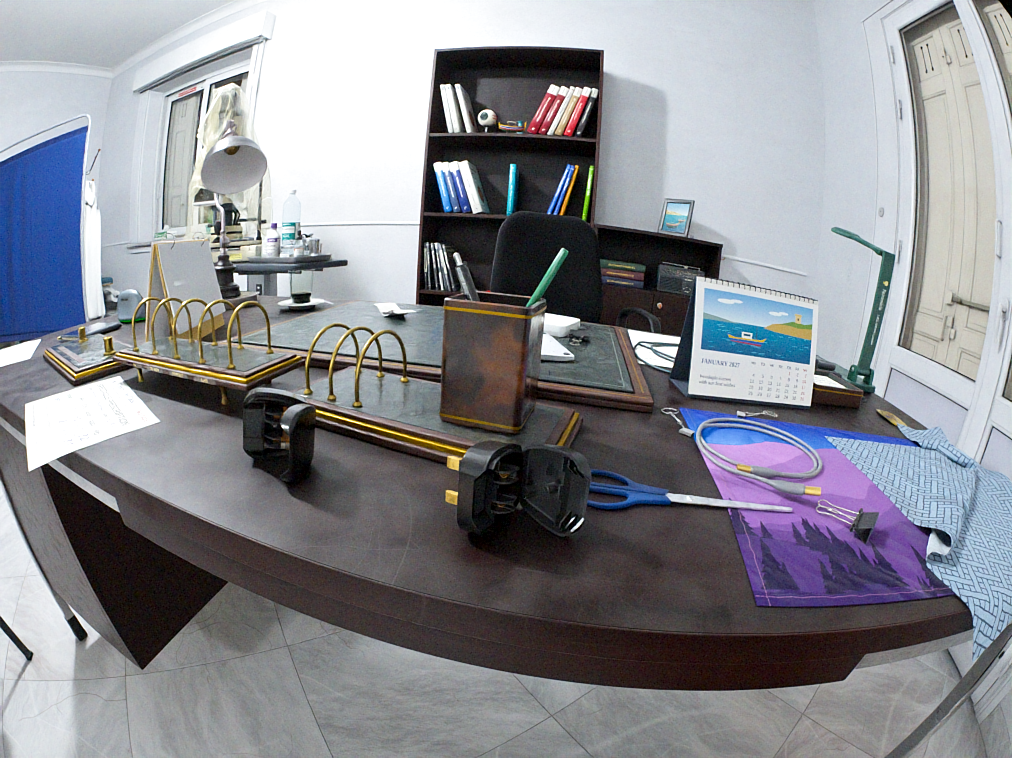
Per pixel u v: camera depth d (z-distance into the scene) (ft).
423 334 2.176
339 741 2.158
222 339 2.092
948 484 0.893
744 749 2.037
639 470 1.100
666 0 5.803
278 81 7.852
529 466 0.905
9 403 1.025
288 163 8.473
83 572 1.433
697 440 1.253
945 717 0.637
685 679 0.712
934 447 1.188
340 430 1.173
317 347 1.830
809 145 6.136
